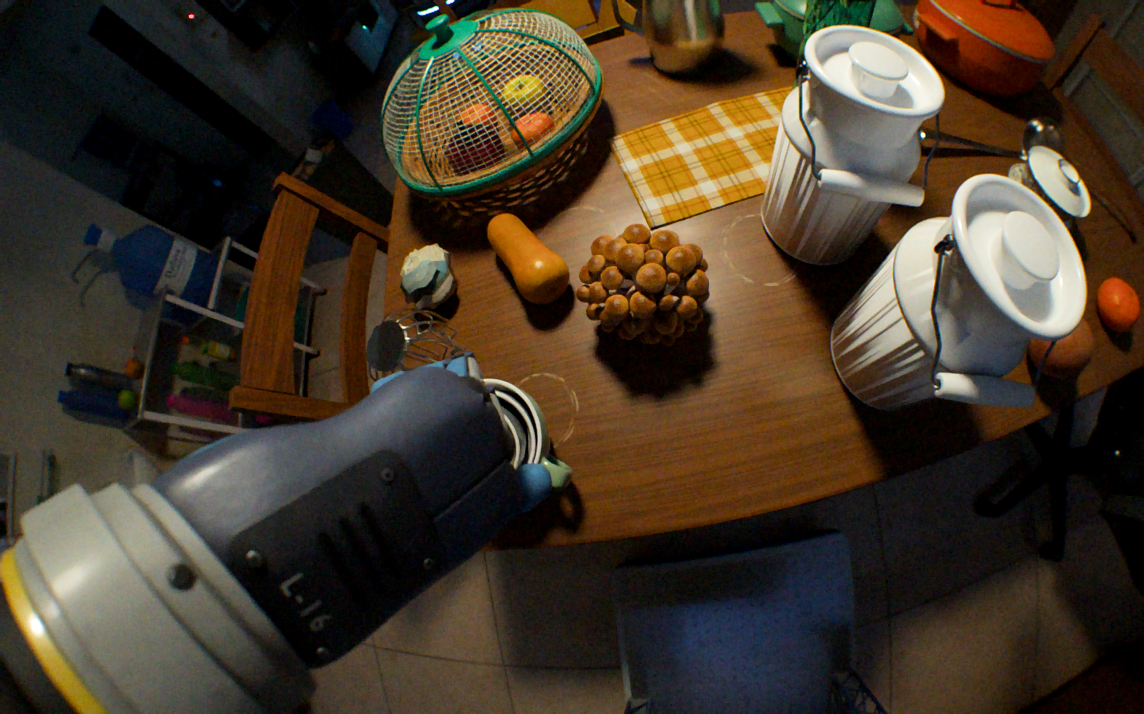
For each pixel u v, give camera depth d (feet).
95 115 4.233
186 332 3.726
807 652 2.183
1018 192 0.393
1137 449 0.788
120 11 1.880
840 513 2.868
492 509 0.318
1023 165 0.831
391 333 1.064
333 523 0.192
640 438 1.166
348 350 1.817
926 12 0.925
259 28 4.278
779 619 2.331
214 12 3.496
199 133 7.227
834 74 0.597
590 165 1.484
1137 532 0.723
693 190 1.311
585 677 3.120
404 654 3.688
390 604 0.220
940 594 2.312
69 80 3.051
